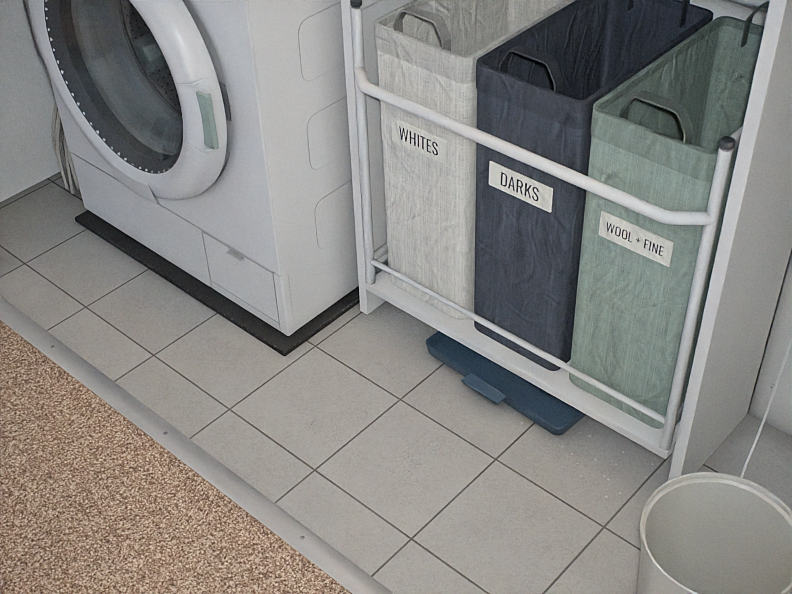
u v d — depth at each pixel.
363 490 1.635
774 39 1.131
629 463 1.662
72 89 1.852
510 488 1.631
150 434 1.733
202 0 1.525
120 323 1.944
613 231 1.444
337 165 1.765
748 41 1.543
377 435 1.720
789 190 1.388
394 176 1.711
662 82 1.485
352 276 1.935
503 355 1.731
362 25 1.565
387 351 1.869
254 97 1.562
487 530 1.572
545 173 1.478
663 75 1.479
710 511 1.376
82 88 1.852
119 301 1.991
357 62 1.597
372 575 1.518
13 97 2.165
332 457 1.687
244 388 1.809
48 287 2.028
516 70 1.547
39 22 1.790
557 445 1.694
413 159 1.657
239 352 1.877
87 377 1.834
